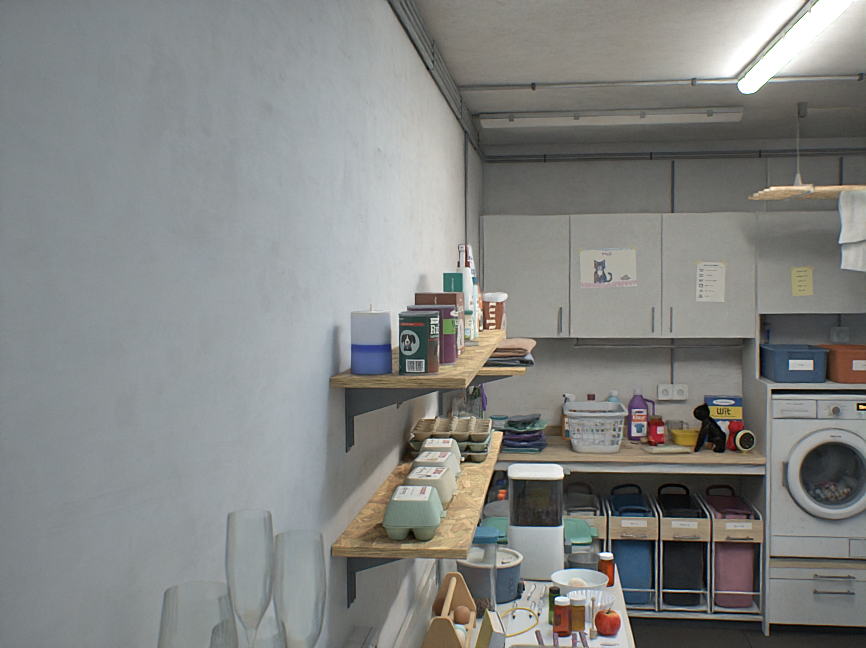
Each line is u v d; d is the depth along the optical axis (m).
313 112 1.597
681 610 5.092
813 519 4.912
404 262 2.597
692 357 5.554
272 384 1.359
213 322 1.121
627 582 5.090
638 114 4.443
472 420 2.619
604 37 3.112
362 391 1.839
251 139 1.265
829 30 3.042
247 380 1.246
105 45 0.849
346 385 1.700
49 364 0.753
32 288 0.729
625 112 4.448
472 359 2.052
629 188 5.553
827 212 5.055
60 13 0.771
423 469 2.028
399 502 1.745
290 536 1.452
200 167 1.080
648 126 4.970
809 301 5.085
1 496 0.687
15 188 0.706
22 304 0.715
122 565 0.881
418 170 2.877
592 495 5.528
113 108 0.864
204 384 1.091
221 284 1.148
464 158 4.436
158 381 0.963
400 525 1.734
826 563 4.888
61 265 0.772
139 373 0.918
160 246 0.968
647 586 5.091
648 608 5.063
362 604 2.008
